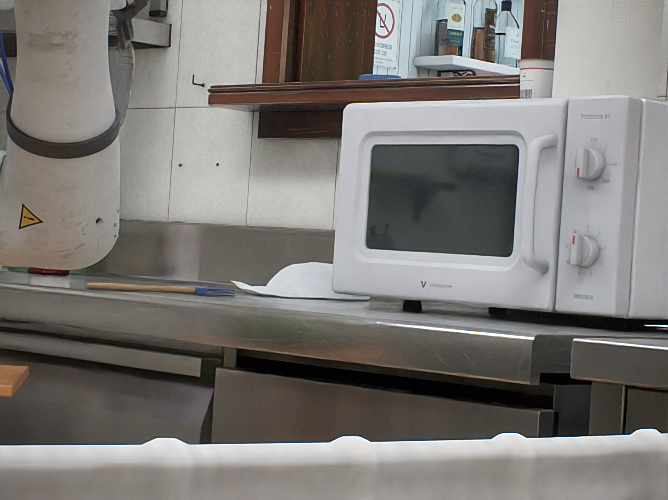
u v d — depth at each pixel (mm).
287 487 342
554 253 2009
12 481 304
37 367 2314
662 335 1908
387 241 2211
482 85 2409
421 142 2173
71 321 2210
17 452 306
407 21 5261
